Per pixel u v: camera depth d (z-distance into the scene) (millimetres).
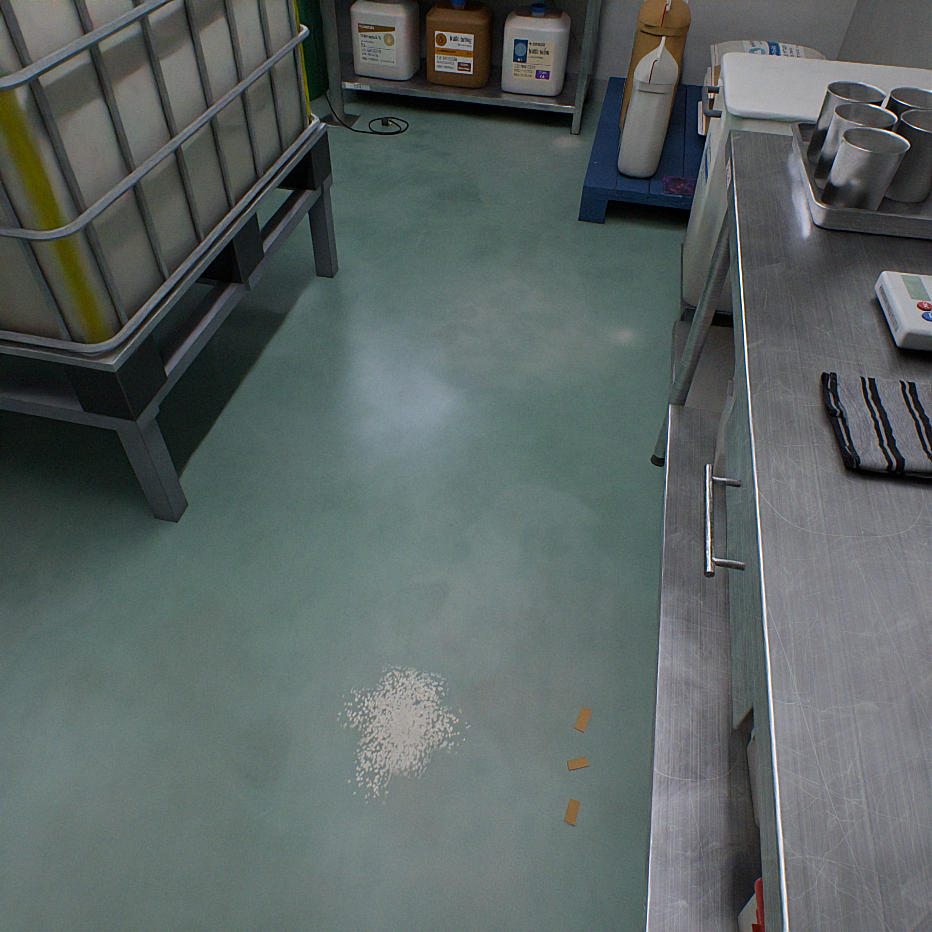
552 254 2687
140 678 1507
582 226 2834
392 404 2102
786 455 792
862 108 1186
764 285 1022
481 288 2522
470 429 2039
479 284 2539
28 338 1423
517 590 1676
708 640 1349
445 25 3295
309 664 1537
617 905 1244
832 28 3289
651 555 1753
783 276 1039
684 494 1595
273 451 1962
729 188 1270
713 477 905
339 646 1568
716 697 1272
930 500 752
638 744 1436
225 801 1345
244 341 2288
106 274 1380
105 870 1263
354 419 2056
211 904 1231
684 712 1252
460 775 1387
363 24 3370
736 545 867
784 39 3358
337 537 1769
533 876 1271
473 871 1275
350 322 2370
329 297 2464
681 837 1114
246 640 1572
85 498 1834
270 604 1635
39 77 1158
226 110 1714
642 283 2567
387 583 1681
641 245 2745
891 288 960
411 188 3017
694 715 1249
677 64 2831
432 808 1345
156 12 1408
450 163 3185
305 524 1794
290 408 2081
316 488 1875
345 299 2458
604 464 1958
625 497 1879
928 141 1121
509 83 3408
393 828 1320
